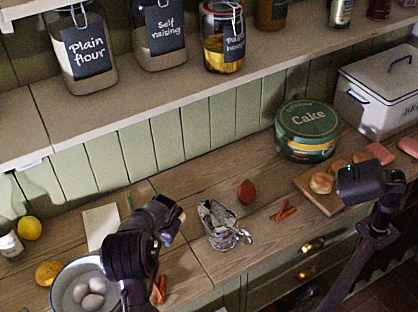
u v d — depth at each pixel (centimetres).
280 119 136.4
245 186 123.6
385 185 64.0
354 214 131.8
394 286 198.4
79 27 80.7
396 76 139.0
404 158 137.0
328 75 151.2
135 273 57.4
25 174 110.8
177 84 93.1
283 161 138.3
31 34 89.7
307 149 132.1
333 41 104.6
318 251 135.2
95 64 87.3
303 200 125.9
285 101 147.4
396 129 143.4
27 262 113.5
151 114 87.7
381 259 188.1
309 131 131.5
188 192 130.1
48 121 85.4
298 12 117.3
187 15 106.7
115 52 102.8
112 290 105.8
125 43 102.7
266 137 147.4
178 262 112.0
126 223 63.9
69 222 123.2
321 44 103.7
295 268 134.0
